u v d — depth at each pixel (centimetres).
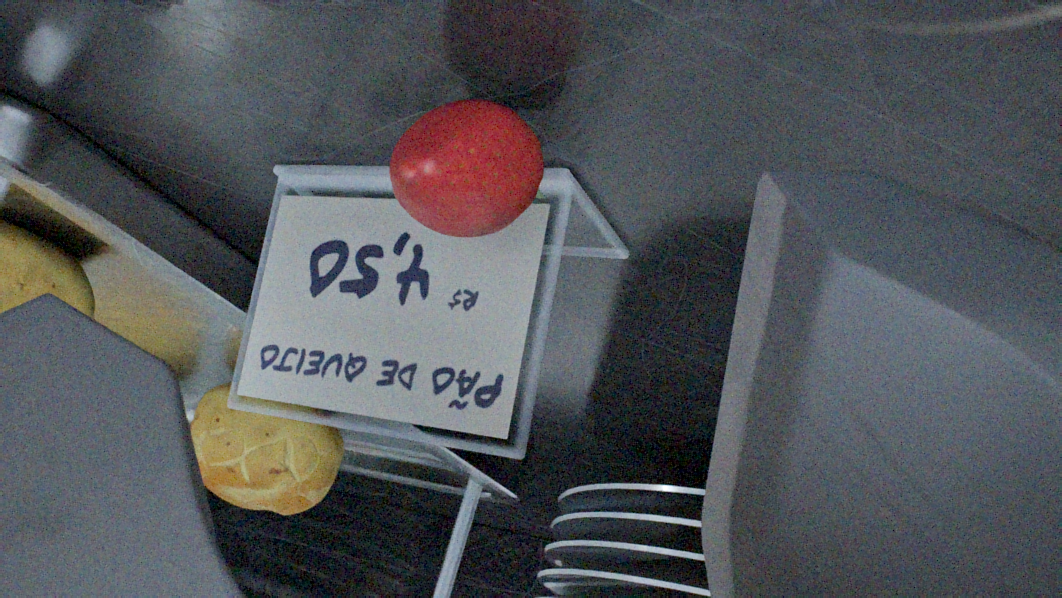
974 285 8.7
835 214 10.2
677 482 31.8
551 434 37.4
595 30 14.7
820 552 10.7
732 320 23.0
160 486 6.6
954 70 13.3
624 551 37.5
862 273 9.0
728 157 16.8
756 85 14.8
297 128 20.3
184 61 19.0
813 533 10.8
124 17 18.2
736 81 14.9
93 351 8.4
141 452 7.0
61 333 8.8
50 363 8.3
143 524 6.3
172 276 26.4
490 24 15.3
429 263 19.8
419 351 19.4
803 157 16.2
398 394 19.4
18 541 6.3
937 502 8.9
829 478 10.3
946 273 8.9
